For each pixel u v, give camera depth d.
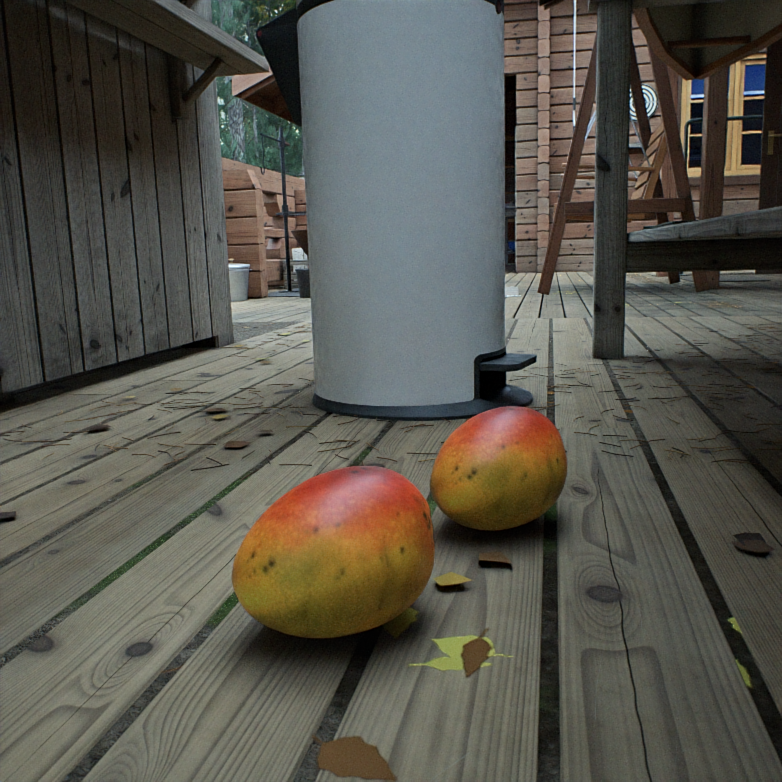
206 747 0.409
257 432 1.141
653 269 1.719
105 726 0.430
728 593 0.571
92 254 1.583
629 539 0.681
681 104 7.234
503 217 1.260
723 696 0.440
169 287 1.907
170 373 1.746
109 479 0.918
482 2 1.136
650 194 3.979
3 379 1.327
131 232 1.731
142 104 1.770
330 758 0.399
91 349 1.583
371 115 1.125
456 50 1.119
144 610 0.572
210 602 0.582
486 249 1.209
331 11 1.124
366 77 1.116
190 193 2.013
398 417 1.186
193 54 1.843
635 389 1.383
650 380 1.469
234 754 0.403
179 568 0.648
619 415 1.179
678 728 0.412
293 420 1.216
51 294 1.454
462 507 0.663
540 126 7.333
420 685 0.464
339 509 0.483
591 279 5.887
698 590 0.576
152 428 1.190
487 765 0.390
